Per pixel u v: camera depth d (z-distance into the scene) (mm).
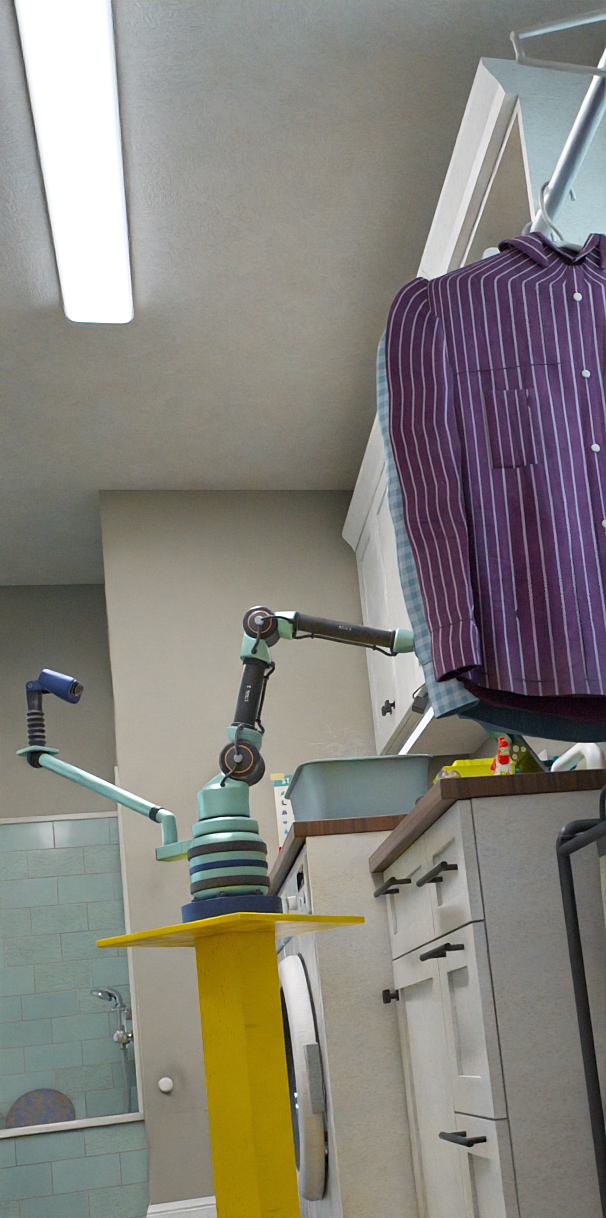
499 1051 1672
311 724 3925
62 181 2453
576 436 1704
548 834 1742
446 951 1723
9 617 4534
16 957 4324
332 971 2329
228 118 2411
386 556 3520
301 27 2216
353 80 2353
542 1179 1653
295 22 2204
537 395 1695
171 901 3720
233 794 2087
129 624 3836
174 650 3857
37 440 3543
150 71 2274
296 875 2533
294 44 2252
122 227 2621
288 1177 2024
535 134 2097
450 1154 1994
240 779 2096
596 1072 1630
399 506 1728
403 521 1725
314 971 2405
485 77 2111
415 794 2477
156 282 2891
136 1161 3660
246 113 2403
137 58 2241
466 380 1687
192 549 3929
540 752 3272
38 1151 3598
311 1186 2481
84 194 2496
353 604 4032
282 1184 2009
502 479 1674
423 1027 2135
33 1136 3602
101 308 2877
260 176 2581
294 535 4023
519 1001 1689
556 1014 1698
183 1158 3600
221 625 3909
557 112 2116
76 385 3283
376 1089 2311
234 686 3885
